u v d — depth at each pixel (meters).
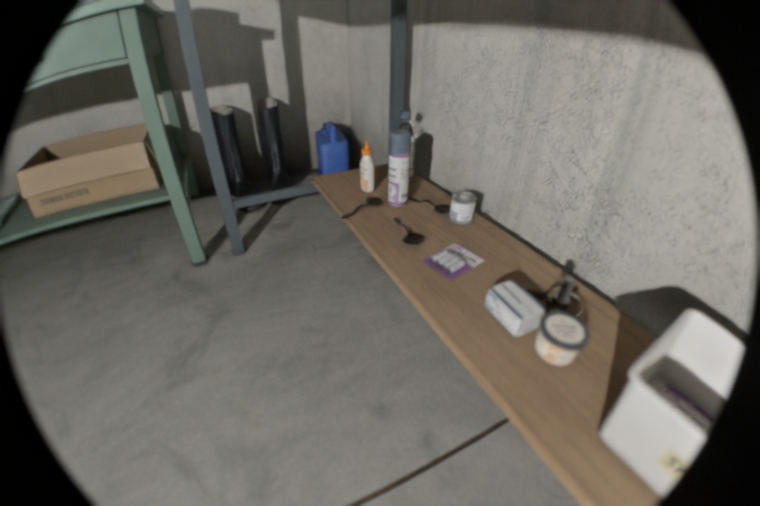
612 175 0.596
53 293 0.909
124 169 0.945
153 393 0.661
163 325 0.823
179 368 0.718
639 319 0.609
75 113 1.122
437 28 0.921
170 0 1.091
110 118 1.195
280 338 0.797
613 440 0.373
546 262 0.713
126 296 0.910
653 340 0.524
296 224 1.245
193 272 1.006
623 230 0.603
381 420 0.629
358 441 0.595
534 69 0.685
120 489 0.492
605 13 0.514
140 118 1.249
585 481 0.352
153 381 0.686
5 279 0.952
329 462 0.563
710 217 0.455
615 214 0.610
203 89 0.805
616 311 0.585
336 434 0.606
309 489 0.524
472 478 0.537
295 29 1.344
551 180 0.727
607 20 0.515
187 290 0.937
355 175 1.117
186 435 0.591
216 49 1.252
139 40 0.680
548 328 0.492
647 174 0.536
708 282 0.477
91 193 0.945
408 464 0.560
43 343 0.746
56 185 0.868
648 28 0.457
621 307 0.641
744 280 0.416
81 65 0.646
